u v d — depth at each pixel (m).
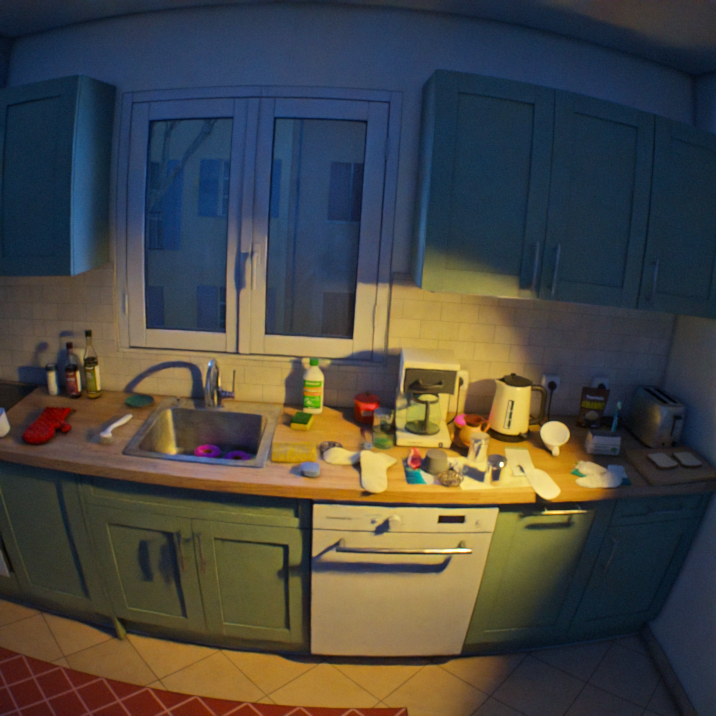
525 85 1.510
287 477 1.621
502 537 1.707
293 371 2.123
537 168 1.595
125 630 1.905
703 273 1.714
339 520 1.641
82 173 1.630
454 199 1.633
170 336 2.083
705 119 1.743
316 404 2.077
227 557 1.717
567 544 1.741
